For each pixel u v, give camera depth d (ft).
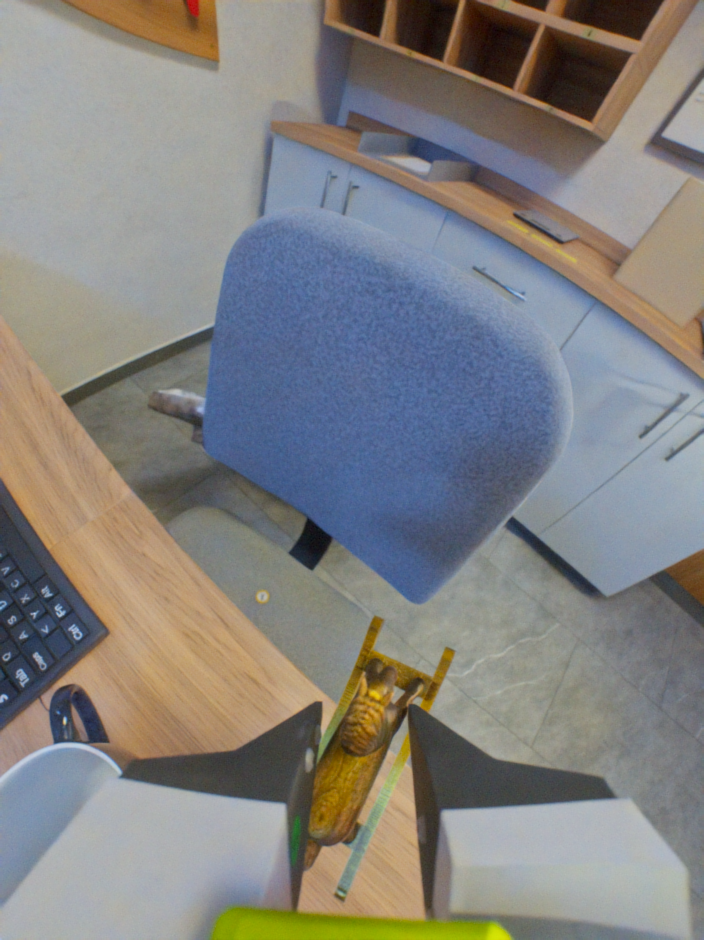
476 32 2.663
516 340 0.926
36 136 2.339
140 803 0.189
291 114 3.685
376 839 0.902
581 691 3.800
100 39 2.297
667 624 4.631
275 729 0.317
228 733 0.977
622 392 3.000
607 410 3.173
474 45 2.738
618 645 4.252
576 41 2.278
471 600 4.136
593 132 2.410
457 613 4.007
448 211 3.080
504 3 2.293
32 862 0.600
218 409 1.660
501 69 2.965
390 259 0.982
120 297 3.822
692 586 4.968
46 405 1.402
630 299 2.674
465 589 4.196
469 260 3.223
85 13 2.178
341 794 0.315
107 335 4.018
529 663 3.863
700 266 2.403
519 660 3.858
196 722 0.970
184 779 0.221
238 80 3.035
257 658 1.118
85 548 1.149
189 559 1.234
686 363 2.490
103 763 0.812
